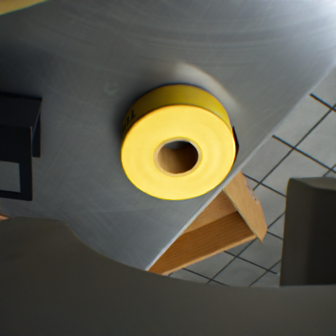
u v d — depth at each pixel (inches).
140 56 10.73
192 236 62.19
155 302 2.25
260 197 58.99
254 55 10.67
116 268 2.61
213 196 13.78
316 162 54.96
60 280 2.54
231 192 45.66
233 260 67.57
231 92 11.35
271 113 11.74
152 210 14.17
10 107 11.05
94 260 2.74
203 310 2.16
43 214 14.34
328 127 51.50
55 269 2.69
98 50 10.64
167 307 2.20
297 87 11.22
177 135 10.97
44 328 2.11
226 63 10.82
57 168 13.08
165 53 10.67
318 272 4.42
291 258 5.19
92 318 2.16
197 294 2.29
